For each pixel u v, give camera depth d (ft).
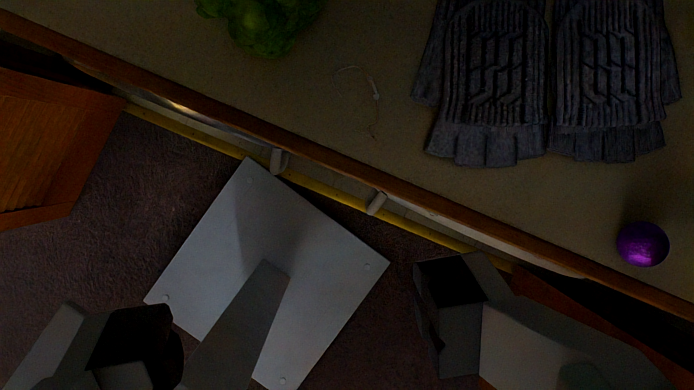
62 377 0.243
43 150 3.443
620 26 1.370
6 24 1.385
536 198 1.470
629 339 2.702
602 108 1.383
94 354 0.257
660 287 1.503
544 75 1.371
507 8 1.359
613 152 1.433
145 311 0.287
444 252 4.485
